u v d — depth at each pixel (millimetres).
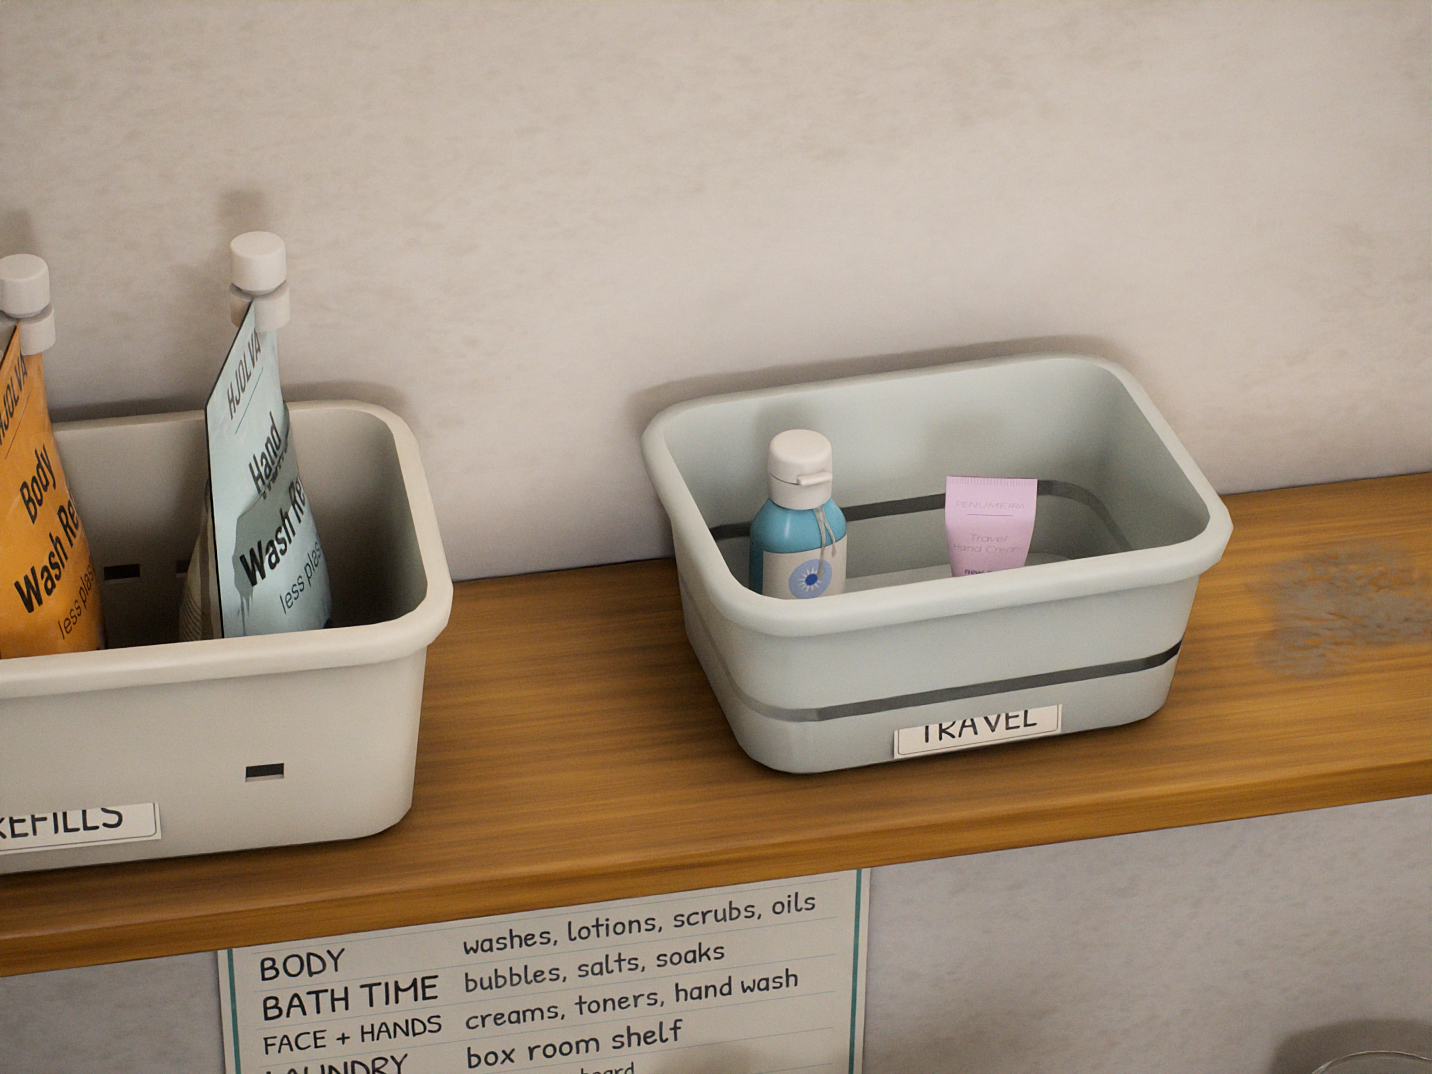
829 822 1646
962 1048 1997
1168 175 1757
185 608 1616
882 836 1648
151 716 1567
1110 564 1630
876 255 1746
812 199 1725
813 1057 1975
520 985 1912
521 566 1791
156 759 1580
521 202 1695
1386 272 1809
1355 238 1795
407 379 1728
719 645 1671
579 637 1750
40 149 1633
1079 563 1630
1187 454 1698
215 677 1552
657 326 1741
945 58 1703
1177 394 1819
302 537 1627
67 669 1537
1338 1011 2040
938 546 1784
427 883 1612
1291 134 1760
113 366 1693
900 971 1962
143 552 1703
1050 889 1956
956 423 1760
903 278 1755
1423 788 1699
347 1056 1912
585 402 1753
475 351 1728
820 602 1605
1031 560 1795
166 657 1543
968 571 1690
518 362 1735
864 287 1753
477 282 1710
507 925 1891
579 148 1687
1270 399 1831
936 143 1723
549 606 1769
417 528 1617
